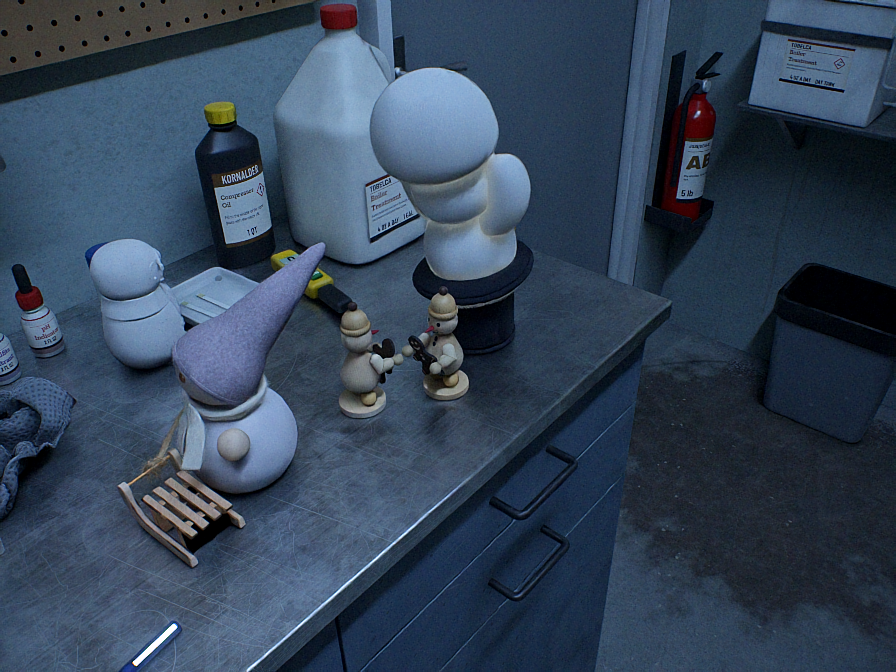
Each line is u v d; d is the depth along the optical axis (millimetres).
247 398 650
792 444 2021
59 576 617
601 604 1250
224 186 950
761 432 2061
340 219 978
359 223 980
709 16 1981
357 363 740
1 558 633
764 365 2299
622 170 2038
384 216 999
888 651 1534
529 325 895
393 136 685
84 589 607
